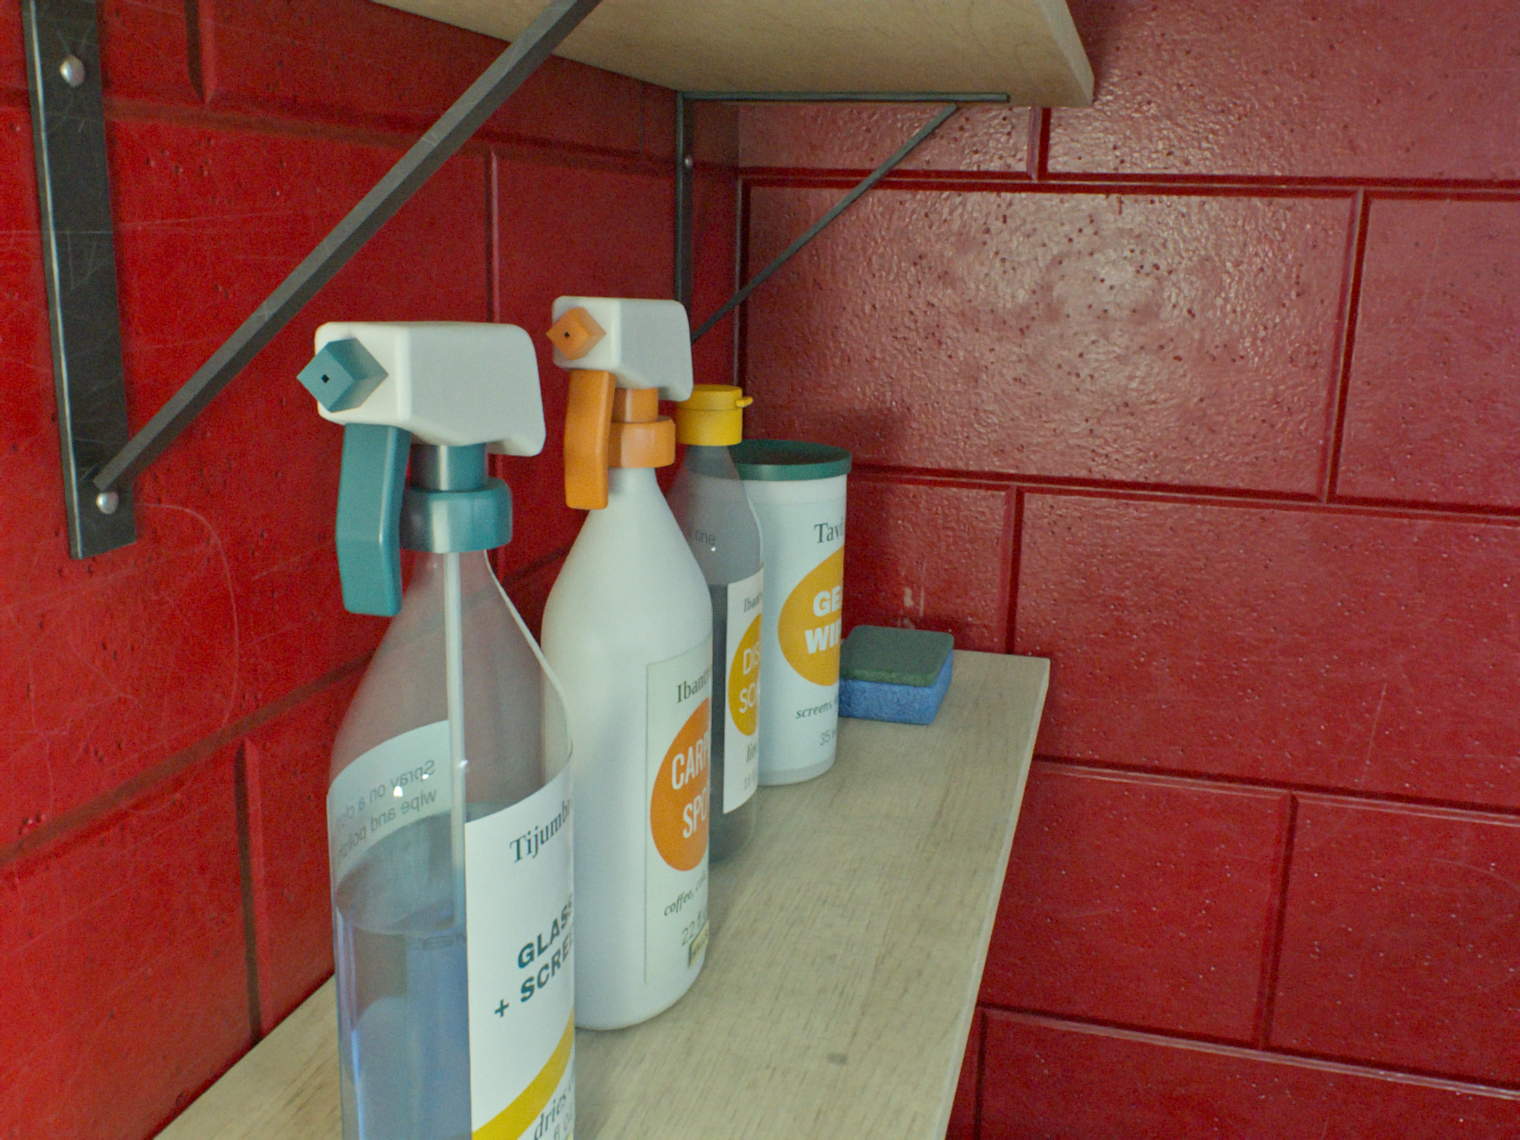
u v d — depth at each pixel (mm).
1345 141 914
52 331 388
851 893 638
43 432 390
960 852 683
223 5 448
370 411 334
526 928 388
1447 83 892
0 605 380
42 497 391
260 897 510
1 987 392
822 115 992
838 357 1026
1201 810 1032
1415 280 921
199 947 477
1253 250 941
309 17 494
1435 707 976
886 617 1060
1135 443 987
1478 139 895
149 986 453
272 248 484
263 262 480
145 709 440
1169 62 929
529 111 672
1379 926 1018
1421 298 923
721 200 981
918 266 998
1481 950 1004
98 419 404
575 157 729
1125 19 930
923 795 750
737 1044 519
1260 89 919
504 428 383
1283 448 964
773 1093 491
